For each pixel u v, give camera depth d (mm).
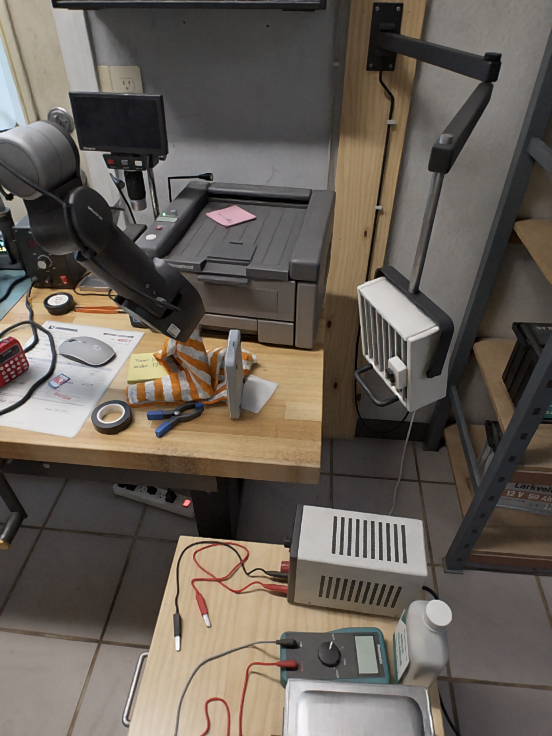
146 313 649
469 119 541
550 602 1336
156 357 824
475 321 1374
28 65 1120
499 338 1457
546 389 927
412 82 1028
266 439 743
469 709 1142
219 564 811
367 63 1010
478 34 976
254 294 844
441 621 560
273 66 1050
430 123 1094
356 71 1025
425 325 550
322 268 861
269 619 743
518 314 1396
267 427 762
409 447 1765
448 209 1218
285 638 689
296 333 884
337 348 1518
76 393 818
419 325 552
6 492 798
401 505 1577
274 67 1051
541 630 1279
